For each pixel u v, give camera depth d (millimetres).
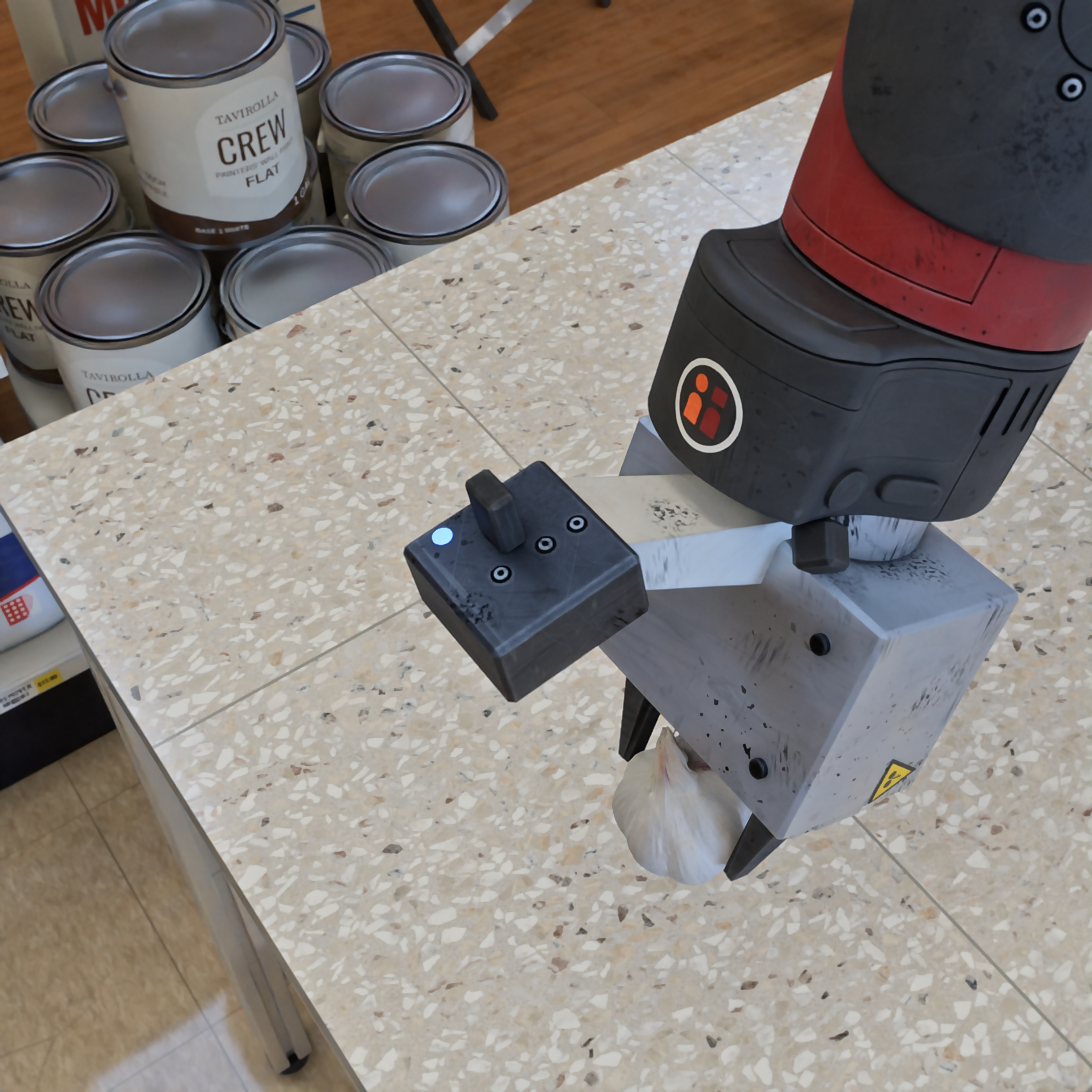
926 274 334
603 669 711
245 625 732
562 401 829
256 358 856
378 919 630
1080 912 627
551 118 2491
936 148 317
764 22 2671
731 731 416
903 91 319
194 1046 1480
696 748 429
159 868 1607
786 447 343
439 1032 598
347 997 608
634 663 445
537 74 2576
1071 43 299
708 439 354
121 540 769
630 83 2554
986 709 693
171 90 1312
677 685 431
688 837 465
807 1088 581
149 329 1379
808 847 649
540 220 933
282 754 684
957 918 626
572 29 2667
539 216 936
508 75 2576
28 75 2601
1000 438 363
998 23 303
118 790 1670
